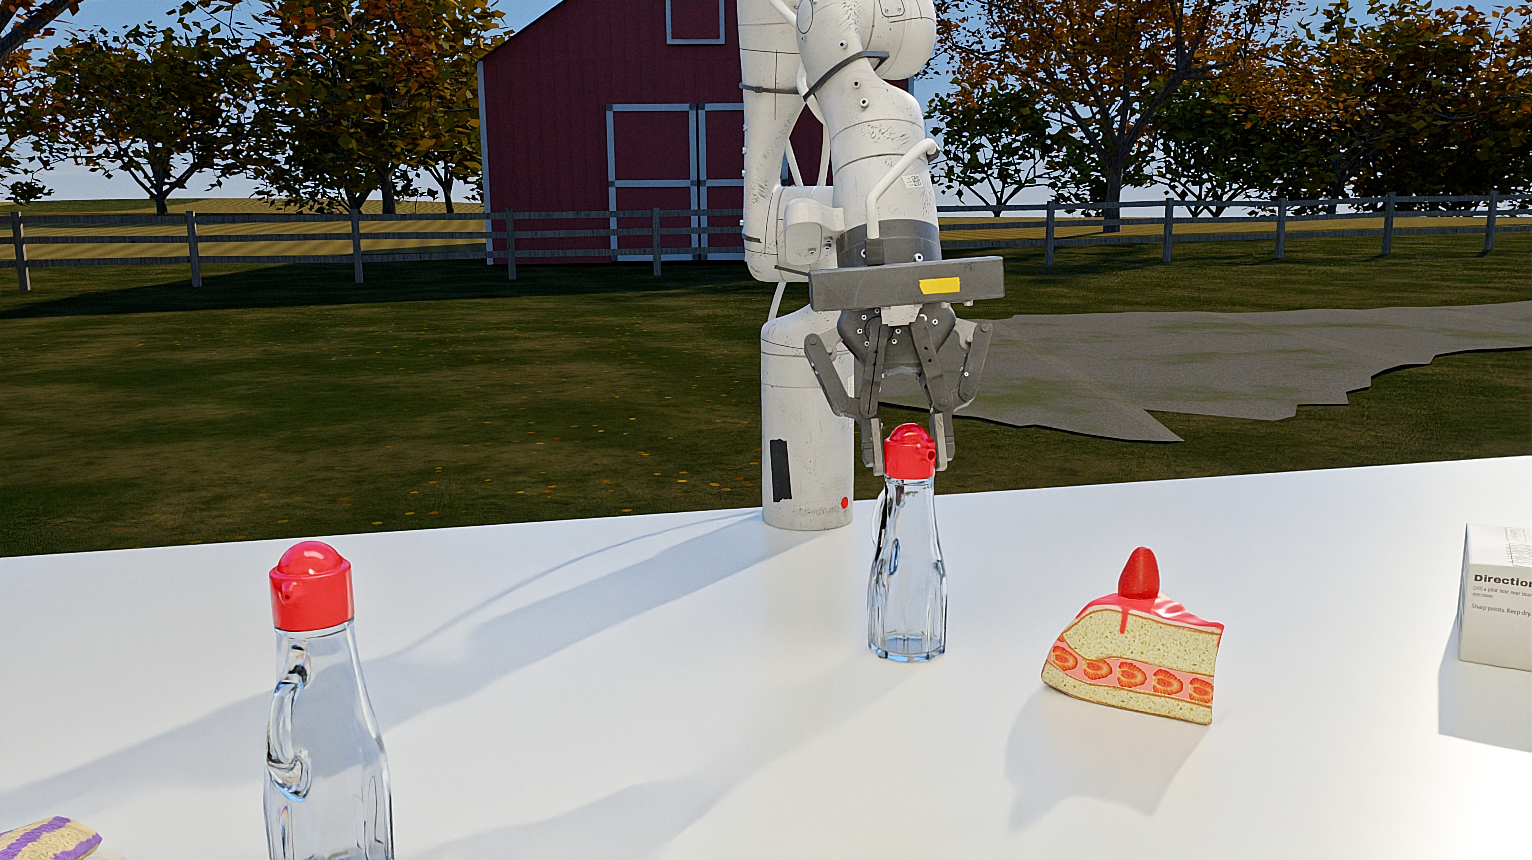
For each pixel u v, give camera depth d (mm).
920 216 809
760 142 1070
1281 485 1295
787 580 981
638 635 857
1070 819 595
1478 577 781
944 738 687
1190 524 1141
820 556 1048
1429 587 948
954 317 817
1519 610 773
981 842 574
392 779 643
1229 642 833
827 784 633
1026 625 870
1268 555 1038
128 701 750
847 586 964
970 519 1167
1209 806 606
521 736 694
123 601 944
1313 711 718
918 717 715
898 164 758
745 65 1058
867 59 826
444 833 587
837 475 1130
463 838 582
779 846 572
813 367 827
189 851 573
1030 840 575
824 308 742
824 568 1013
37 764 665
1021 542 1085
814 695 749
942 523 1153
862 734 693
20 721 722
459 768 655
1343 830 582
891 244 799
